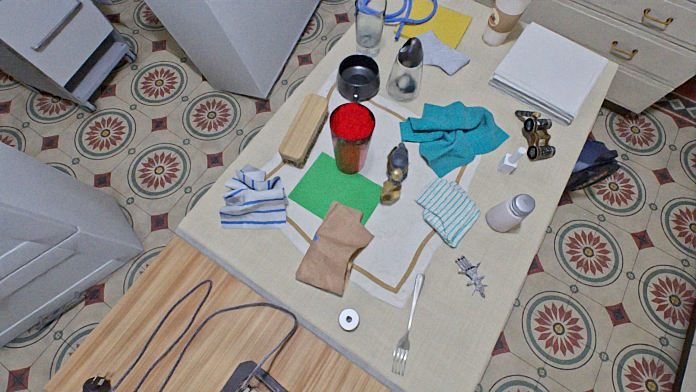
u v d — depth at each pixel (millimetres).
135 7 2001
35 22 1331
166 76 1815
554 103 722
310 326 594
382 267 629
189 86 1791
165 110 1734
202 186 1579
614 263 1461
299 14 1783
